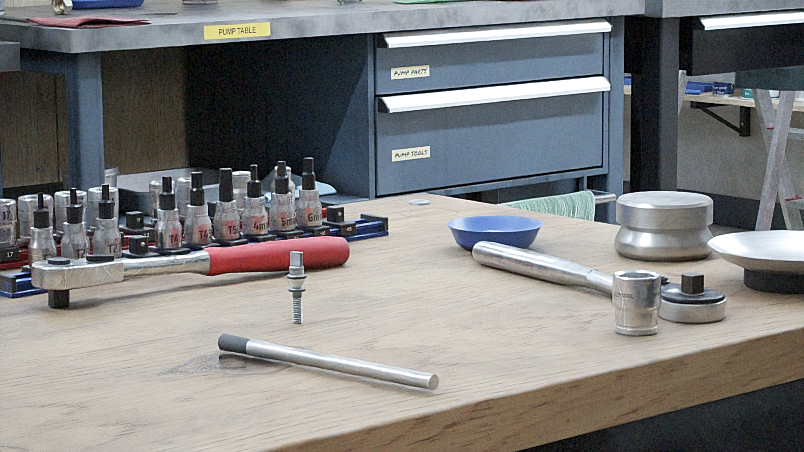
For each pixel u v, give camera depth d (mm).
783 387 1122
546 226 1401
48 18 2895
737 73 4265
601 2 3478
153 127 3596
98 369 997
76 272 1134
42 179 3462
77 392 951
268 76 3397
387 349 1034
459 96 3299
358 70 3210
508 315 1113
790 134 5496
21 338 1067
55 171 3477
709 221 1275
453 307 1136
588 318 1104
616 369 990
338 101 3259
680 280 1207
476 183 3389
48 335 1073
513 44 3387
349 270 1247
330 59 3262
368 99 3200
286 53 3351
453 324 1092
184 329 1085
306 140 3337
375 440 893
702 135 6526
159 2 3459
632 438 1046
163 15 3107
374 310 1129
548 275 1197
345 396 940
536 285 1196
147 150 3594
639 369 1001
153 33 2893
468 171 3356
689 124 6564
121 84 3542
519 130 3420
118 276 1160
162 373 983
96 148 2884
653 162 3648
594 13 3470
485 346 1039
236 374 980
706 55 3666
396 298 1162
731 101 6064
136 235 1246
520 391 949
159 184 1334
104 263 1151
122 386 962
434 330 1077
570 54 3477
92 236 1319
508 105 3397
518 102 3411
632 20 3661
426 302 1150
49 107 3454
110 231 1220
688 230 1266
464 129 3338
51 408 923
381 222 1368
